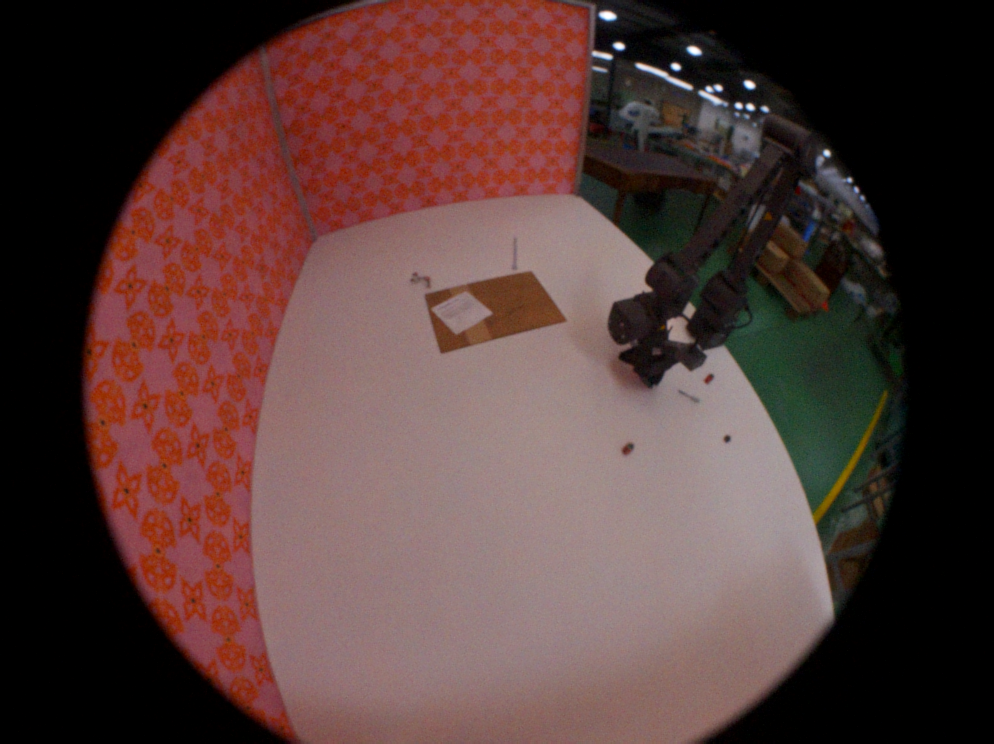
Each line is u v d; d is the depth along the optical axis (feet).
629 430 1.691
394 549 1.333
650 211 9.218
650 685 0.831
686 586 1.142
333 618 1.083
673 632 1.001
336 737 0.595
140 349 0.680
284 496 1.453
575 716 0.780
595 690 0.869
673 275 1.305
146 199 0.525
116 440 0.469
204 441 1.120
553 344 2.071
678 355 1.451
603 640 1.039
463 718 0.798
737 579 1.095
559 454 1.624
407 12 1.172
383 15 1.127
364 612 1.126
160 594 0.416
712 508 1.373
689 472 1.514
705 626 0.977
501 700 0.871
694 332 2.087
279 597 1.096
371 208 3.228
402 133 2.528
